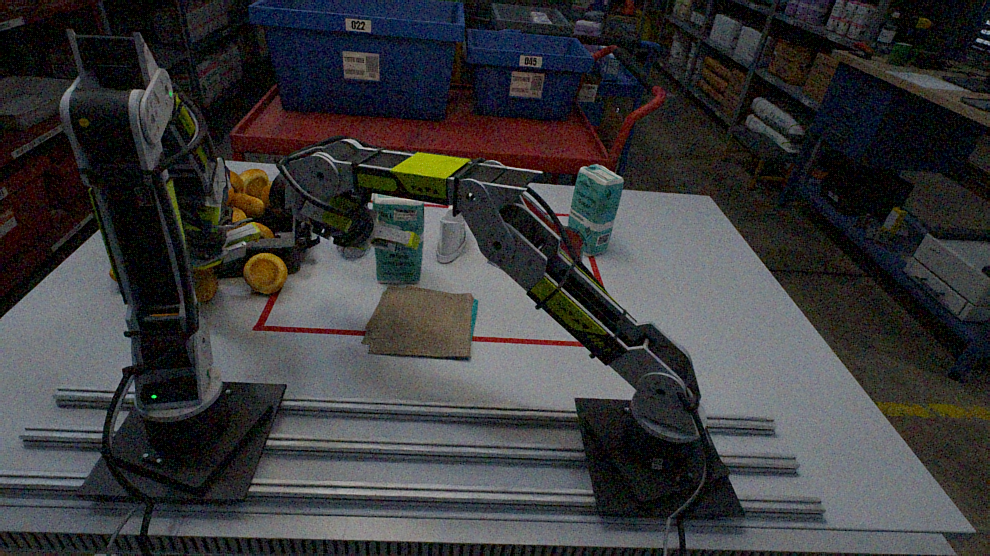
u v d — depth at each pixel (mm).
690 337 1013
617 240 1287
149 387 635
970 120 2229
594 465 729
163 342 626
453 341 925
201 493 645
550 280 649
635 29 7155
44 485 644
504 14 2484
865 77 2793
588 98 2245
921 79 2540
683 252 1269
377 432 774
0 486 642
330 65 1653
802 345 1024
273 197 761
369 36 1604
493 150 1623
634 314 1056
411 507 685
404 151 725
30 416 743
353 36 1603
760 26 4606
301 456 731
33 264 2136
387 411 785
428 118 1772
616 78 2350
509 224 639
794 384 934
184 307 614
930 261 2457
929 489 780
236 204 1056
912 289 2499
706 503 697
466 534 666
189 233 815
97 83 550
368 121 1727
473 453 736
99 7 2441
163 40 3326
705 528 701
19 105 2348
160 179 528
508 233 634
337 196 735
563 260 690
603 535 681
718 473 718
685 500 698
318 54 1631
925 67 2752
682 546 640
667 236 1325
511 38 1961
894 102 2629
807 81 3584
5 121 2116
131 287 604
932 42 3181
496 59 1733
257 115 1676
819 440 836
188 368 686
